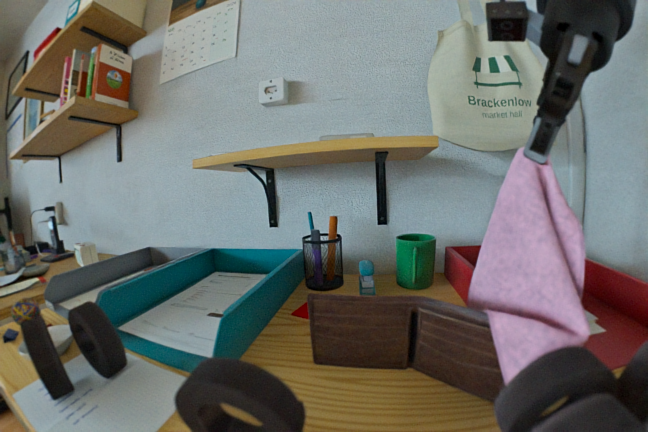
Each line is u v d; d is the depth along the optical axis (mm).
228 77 549
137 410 150
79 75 449
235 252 565
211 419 129
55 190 779
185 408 118
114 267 490
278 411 114
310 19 491
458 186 506
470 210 510
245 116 559
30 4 572
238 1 502
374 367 234
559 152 445
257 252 555
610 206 359
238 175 586
